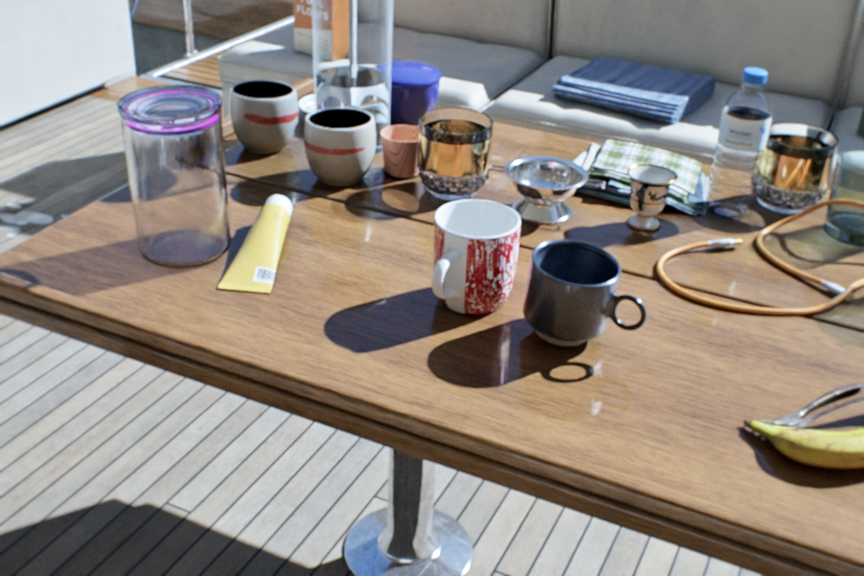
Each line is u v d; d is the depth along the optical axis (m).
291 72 2.530
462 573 1.660
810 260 1.132
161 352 0.931
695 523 0.748
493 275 0.972
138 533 1.718
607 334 0.980
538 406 0.877
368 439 0.861
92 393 2.061
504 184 1.283
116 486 1.819
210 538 1.714
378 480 1.863
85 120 3.409
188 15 3.978
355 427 0.861
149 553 1.678
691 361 0.945
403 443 0.844
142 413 2.010
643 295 1.047
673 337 0.980
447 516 1.776
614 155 1.310
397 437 0.844
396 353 0.940
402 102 1.394
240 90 1.342
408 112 1.405
